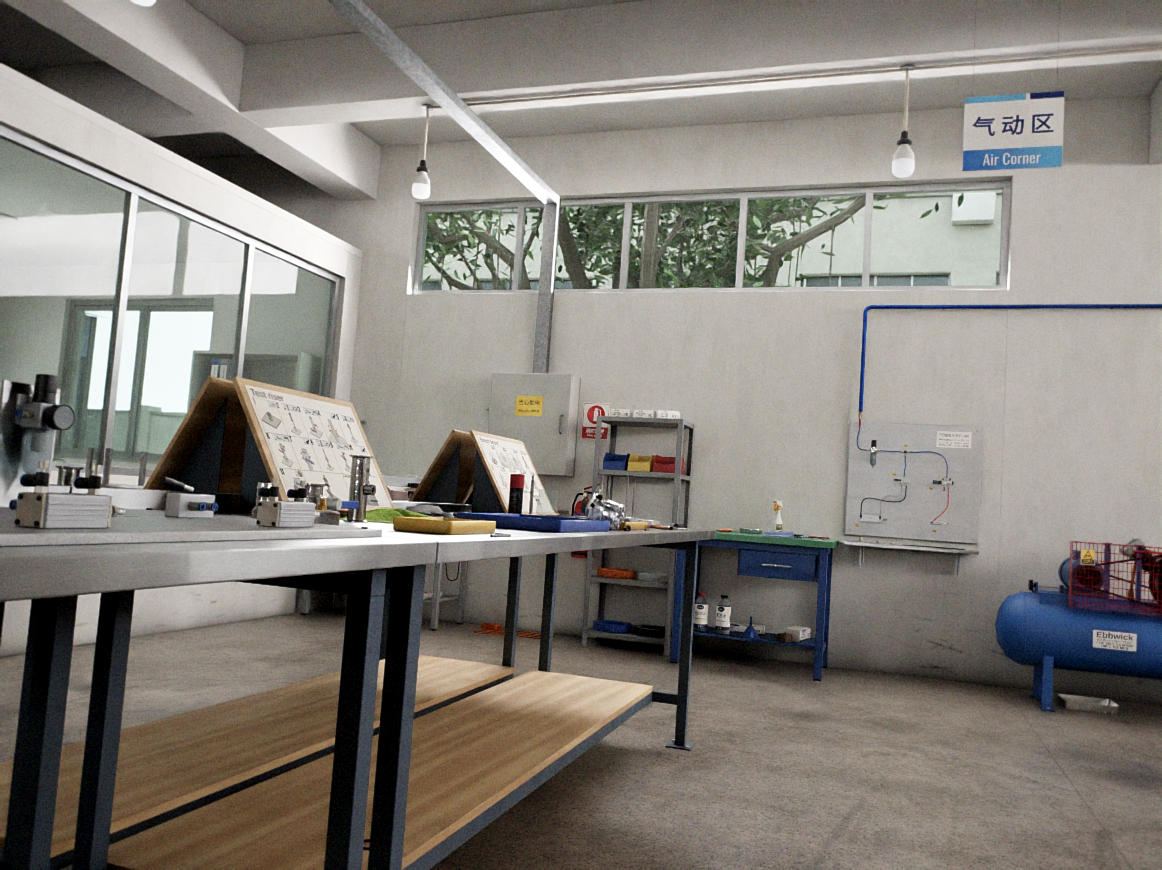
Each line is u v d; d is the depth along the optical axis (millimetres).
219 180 5591
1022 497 5509
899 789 3195
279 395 2118
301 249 6387
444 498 3203
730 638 5514
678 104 6055
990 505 5560
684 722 3558
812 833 2688
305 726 2646
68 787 2007
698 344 6219
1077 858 2632
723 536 5432
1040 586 5055
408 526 1640
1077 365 5479
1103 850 2715
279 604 6326
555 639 6105
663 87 4889
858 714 4393
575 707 3132
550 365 6546
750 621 5543
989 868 2507
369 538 1336
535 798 2830
